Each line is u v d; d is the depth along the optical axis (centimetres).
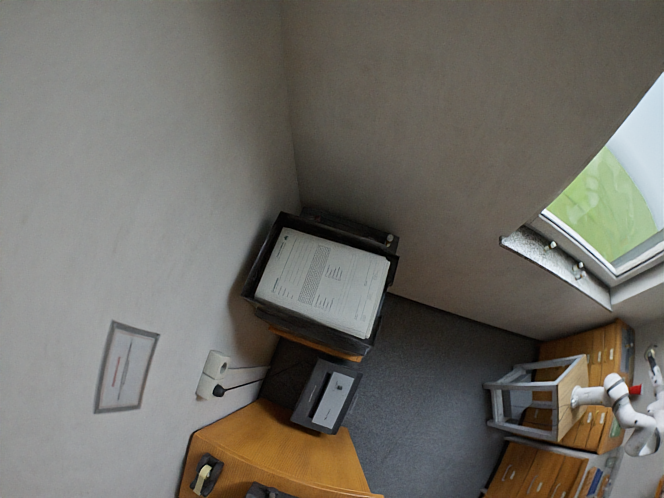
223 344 63.2
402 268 114.0
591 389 44.4
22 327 6.6
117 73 10.7
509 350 136.4
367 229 86.2
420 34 25.5
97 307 19.0
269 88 41.0
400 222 82.8
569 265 60.9
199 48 19.0
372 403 127.2
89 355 17.1
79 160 11.7
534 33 12.8
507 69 22.9
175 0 9.6
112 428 19.1
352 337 58.9
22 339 6.4
